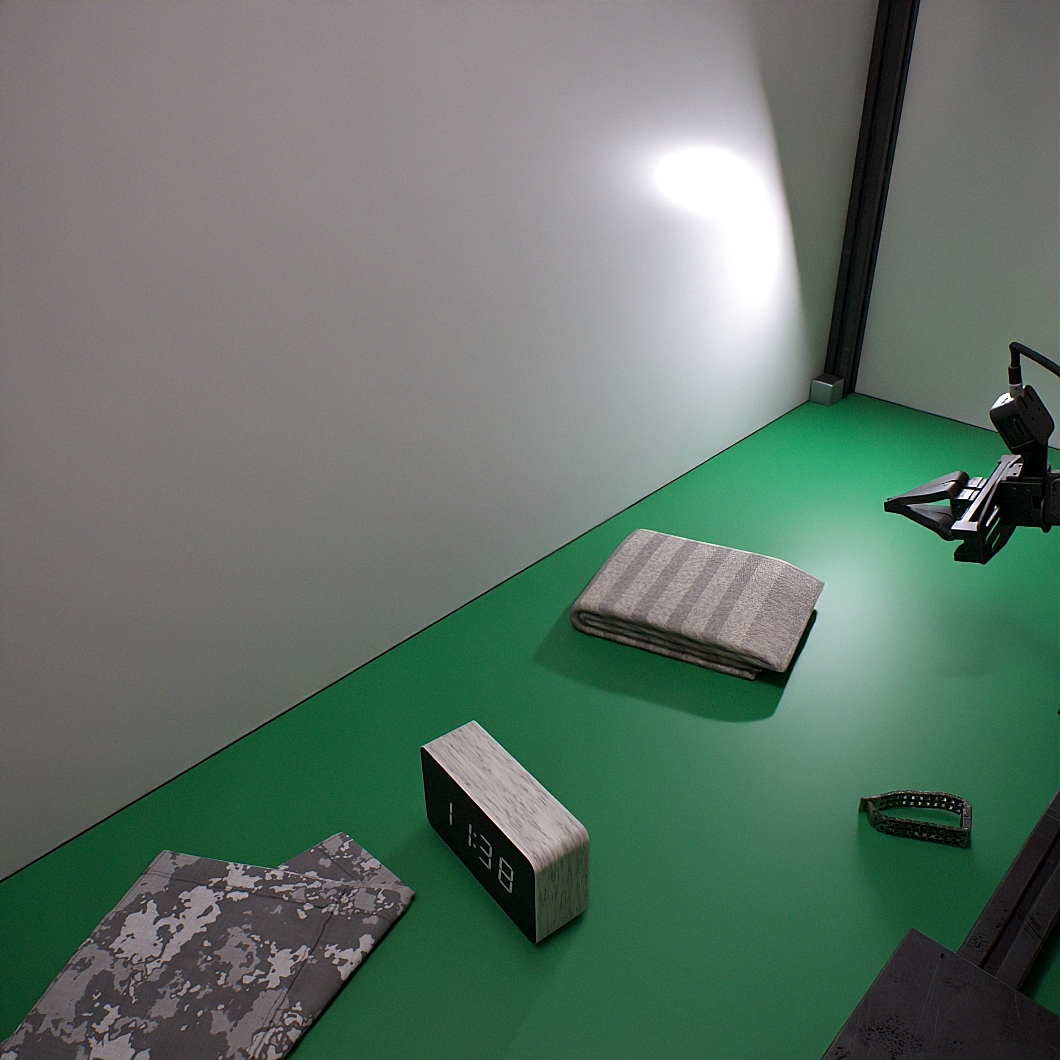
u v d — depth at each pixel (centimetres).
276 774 84.2
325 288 78.0
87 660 73.7
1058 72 119.1
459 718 90.1
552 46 87.1
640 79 97.4
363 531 90.6
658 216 107.4
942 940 69.3
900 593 106.6
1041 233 127.4
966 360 140.7
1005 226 130.1
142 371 68.9
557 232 96.1
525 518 108.5
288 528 83.8
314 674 92.3
